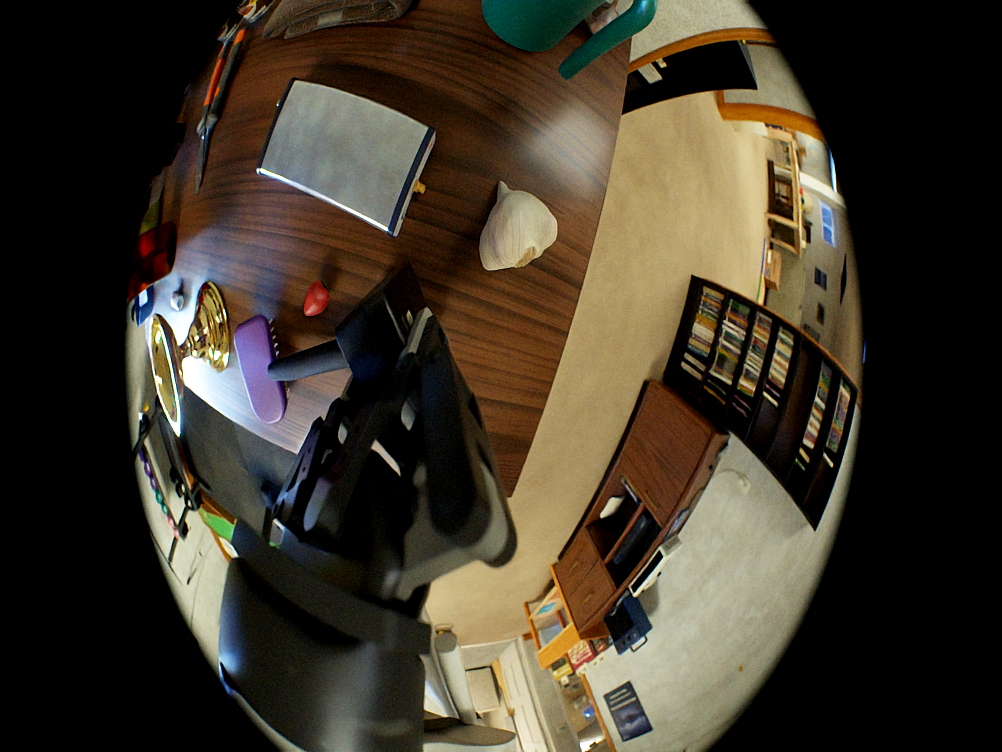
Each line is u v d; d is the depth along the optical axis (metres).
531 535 1.546
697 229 1.139
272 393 0.170
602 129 0.204
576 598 1.389
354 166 0.143
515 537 0.055
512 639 2.503
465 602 1.714
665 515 0.965
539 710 1.566
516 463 0.311
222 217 0.114
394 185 0.158
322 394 0.217
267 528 0.803
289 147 0.115
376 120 0.136
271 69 0.080
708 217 1.140
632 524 1.184
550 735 1.193
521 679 2.094
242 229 0.134
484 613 1.894
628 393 1.351
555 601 1.817
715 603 0.638
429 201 0.193
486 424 0.279
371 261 0.195
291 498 0.060
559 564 1.682
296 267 0.172
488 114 0.179
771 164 1.155
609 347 1.194
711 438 0.800
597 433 1.375
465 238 0.212
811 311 1.531
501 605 1.899
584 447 1.380
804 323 1.827
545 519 1.521
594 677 1.237
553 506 1.492
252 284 0.157
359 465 0.063
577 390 1.220
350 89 0.135
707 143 0.953
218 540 0.827
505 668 2.560
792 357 0.514
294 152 0.119
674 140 0.908
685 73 0.238
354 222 0.180
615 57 0.172
